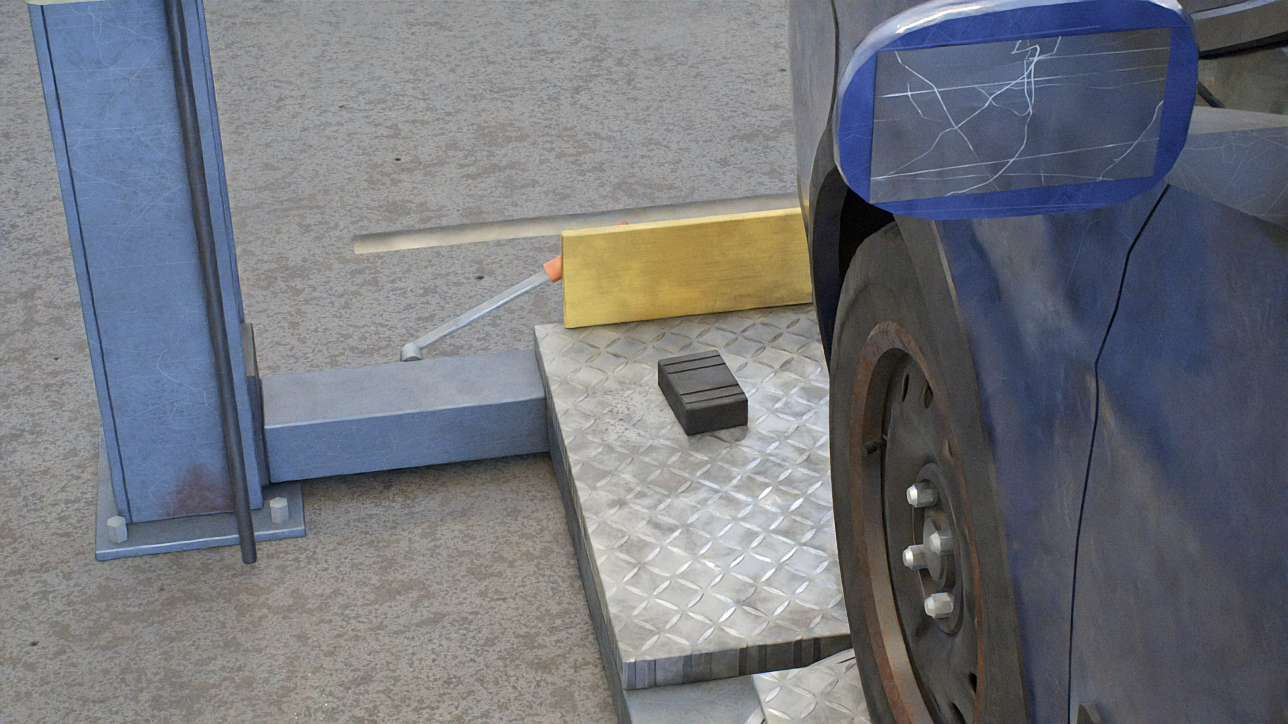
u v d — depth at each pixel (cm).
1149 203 127.7
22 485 286.3
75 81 243.8
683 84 385.8
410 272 331.6
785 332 285.4
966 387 159.9
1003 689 160.6
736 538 248.3
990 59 103.5
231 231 275.9
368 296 325.8
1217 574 119.8
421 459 282.7
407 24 409.1
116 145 248.7
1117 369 132.4
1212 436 120.0
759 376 276.6
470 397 280.7
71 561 272.5
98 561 272.4
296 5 417.2
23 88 387.7
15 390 305.4
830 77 204.5
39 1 217.9
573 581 267.8
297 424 276.5
